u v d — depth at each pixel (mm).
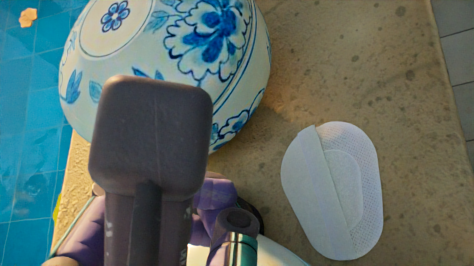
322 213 247
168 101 53
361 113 264
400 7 281
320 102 281
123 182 51
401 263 221
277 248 173
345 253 233
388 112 256
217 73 227
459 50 1152
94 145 51
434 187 228
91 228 112
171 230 63
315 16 311
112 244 63
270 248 172
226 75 231
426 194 229
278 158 279
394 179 239
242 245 129
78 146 379
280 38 318
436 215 222
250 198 277
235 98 243
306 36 308
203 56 225
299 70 299
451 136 235
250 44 243
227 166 296
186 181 52
